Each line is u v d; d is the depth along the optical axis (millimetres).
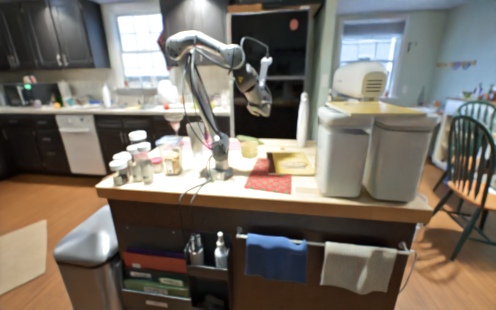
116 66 3007
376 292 722
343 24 3600
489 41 2670
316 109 2302
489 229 1912
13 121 2781
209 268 723
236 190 713
